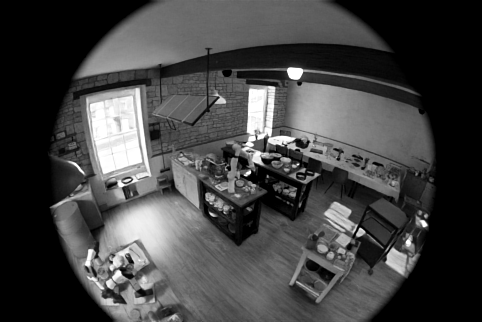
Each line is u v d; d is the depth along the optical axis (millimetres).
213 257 2783
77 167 653
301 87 6433
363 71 1040
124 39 965
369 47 910
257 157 4157
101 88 2661
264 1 599
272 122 6956
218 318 1861
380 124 4773
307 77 3524
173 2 562
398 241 2894
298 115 6946
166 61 2504
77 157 2754
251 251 2938
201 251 2875
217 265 2646
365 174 4021
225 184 2970
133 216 3467
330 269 1770
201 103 2259
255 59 1693
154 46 1404
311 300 2085
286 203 4054
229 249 2958
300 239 3195
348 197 4488
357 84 2822
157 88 3544
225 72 3151
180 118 2285
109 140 3464
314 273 2008
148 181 4151
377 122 4830
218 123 5161
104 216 3318
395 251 2669
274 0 576
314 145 5948
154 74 3355
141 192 4091
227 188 2913
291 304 2056
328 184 5099
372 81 2550
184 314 1263
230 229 3223
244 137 6065
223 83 4740
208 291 2221
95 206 2785
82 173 682
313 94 6190
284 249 2984
